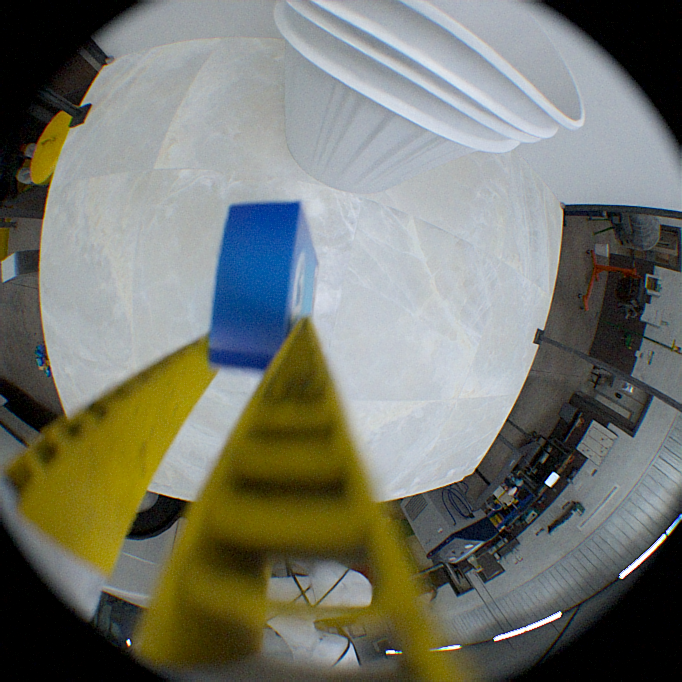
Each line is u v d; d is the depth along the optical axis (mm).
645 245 494
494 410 692
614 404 3575
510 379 662
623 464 1501
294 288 81
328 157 240
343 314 430
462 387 588
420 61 55
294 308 85
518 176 426
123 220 259
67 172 149
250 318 74
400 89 89
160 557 618
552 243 538
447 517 1532
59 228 191
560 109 69
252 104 253
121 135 183
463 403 614
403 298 451
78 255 236
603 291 2719
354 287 419
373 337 461
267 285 73
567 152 262
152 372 52
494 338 566
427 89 75
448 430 639
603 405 2813
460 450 713
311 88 122
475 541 1221
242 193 316
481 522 1418
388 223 395
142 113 181
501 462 2975
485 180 409
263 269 73
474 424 678
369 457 580
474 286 490
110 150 187
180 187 279
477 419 673
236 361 74
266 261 73
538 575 1852
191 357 66
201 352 73
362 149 194
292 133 236
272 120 278
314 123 176
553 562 1769
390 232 402
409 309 462
